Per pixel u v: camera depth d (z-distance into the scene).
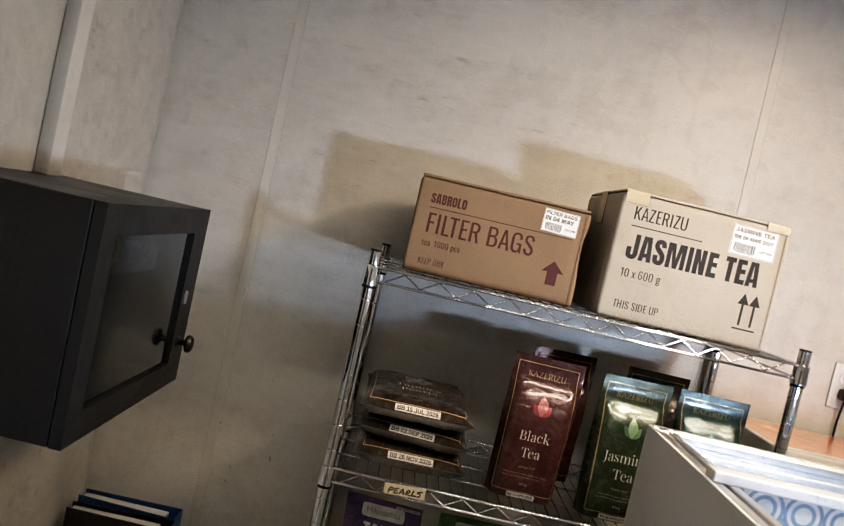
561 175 1.965
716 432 1.620
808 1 1.942
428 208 1.604
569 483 2.008
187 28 1.946
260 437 2.002
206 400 1.997
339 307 1.984
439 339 1.988
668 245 1.577
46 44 1.344
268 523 2.014
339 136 1.961
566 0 1.942
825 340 1.988
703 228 1.576
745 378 1.993
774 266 1.583
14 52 1.251
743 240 1.578
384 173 1.965
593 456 1.591
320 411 1.998
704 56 1.949
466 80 1.953
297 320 1.986
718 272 1.582
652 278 1.580
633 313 1.584
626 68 1.951
